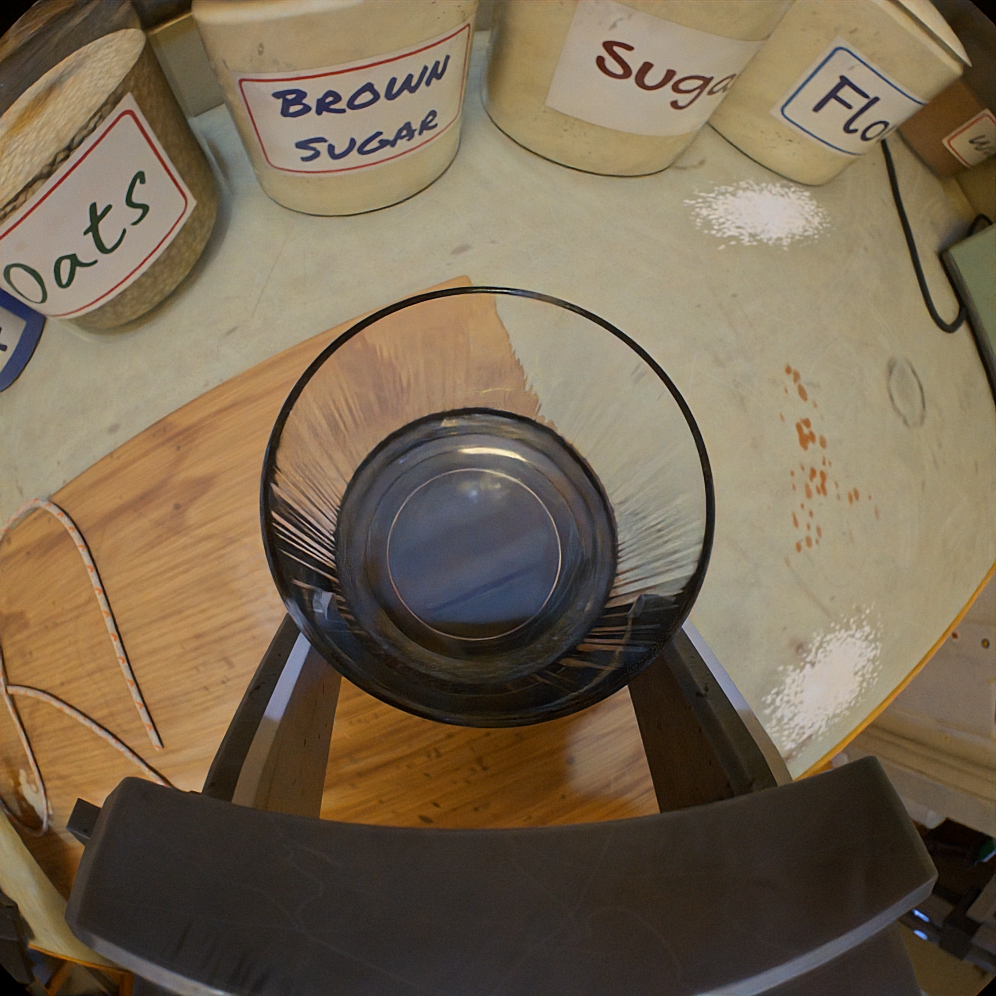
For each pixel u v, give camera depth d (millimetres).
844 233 293
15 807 158
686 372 259
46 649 179
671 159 254
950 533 292
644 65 161
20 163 79
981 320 294
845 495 272
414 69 144
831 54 151
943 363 304
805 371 273
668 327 259
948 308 314
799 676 260
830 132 216
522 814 213
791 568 262
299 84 131
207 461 202
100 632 187
